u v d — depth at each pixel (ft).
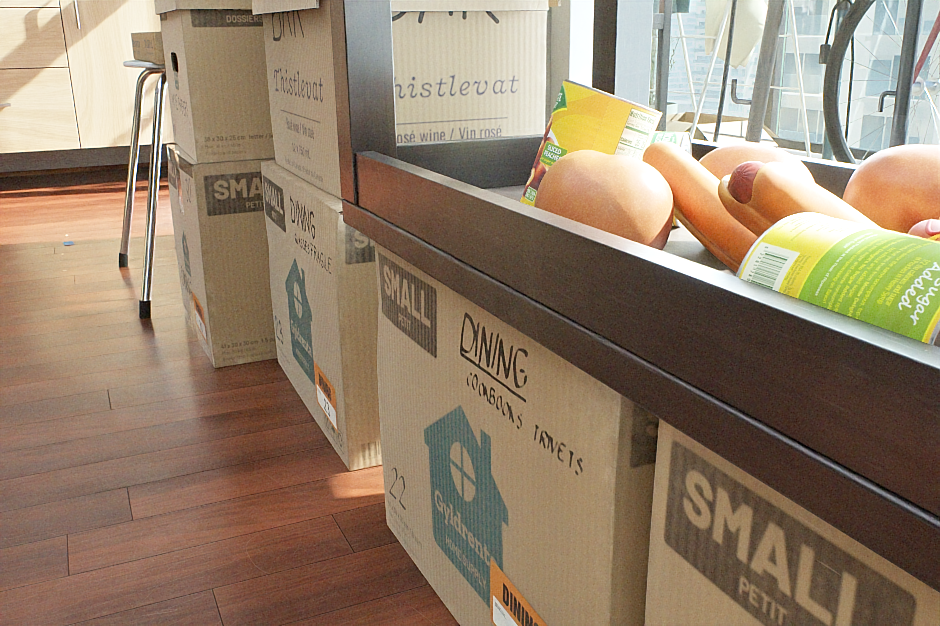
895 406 0.998
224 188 4.384
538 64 3.479
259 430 3.883
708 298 1.272
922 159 1.833
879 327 1.070
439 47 3.295
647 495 1.753
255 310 4.614
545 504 1.966
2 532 3.112
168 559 2.937
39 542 3.047
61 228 8.044
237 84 4.286
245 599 2.723
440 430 2.475
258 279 4.575
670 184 1.915
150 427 3.929
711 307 1.268
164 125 10.440
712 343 1.278
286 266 4.076
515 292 1.827
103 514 3.220
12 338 5.120
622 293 1.473
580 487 1.820
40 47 9.703
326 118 3.329
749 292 1.219
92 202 9.282
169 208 8.897
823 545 1.194
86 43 9.876
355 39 2.629
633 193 1.791
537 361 1.907
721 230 1.777
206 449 3.712
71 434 3.872
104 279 6.333
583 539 1.843
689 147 2.416
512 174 3.052
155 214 5.396
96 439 3.820
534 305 1.751
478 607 2.422
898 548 1.010
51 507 3.273
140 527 3.131
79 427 3.940
